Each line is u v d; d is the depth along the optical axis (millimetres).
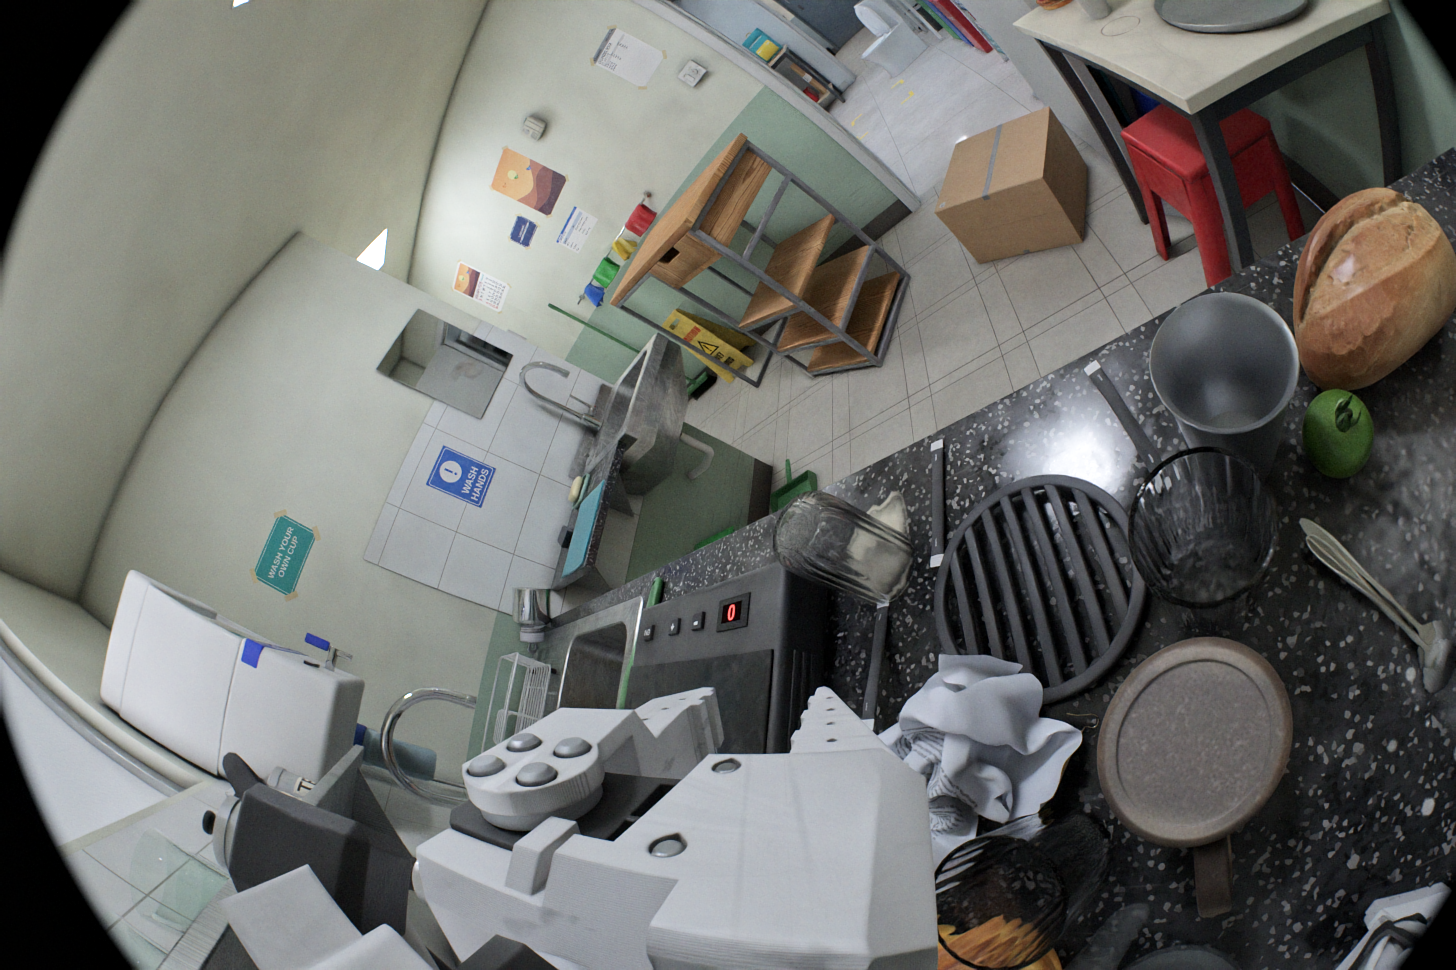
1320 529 131
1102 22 459
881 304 1966
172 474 640
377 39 764
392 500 1156
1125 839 157
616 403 1712
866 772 54
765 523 557
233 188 592
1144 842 148
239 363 865
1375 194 67
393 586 1084
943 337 1669
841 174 2036
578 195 2182
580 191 2161
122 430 458
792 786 53
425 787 837
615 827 51
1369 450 99
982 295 1572
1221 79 267
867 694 321
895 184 2033
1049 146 1125
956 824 219
